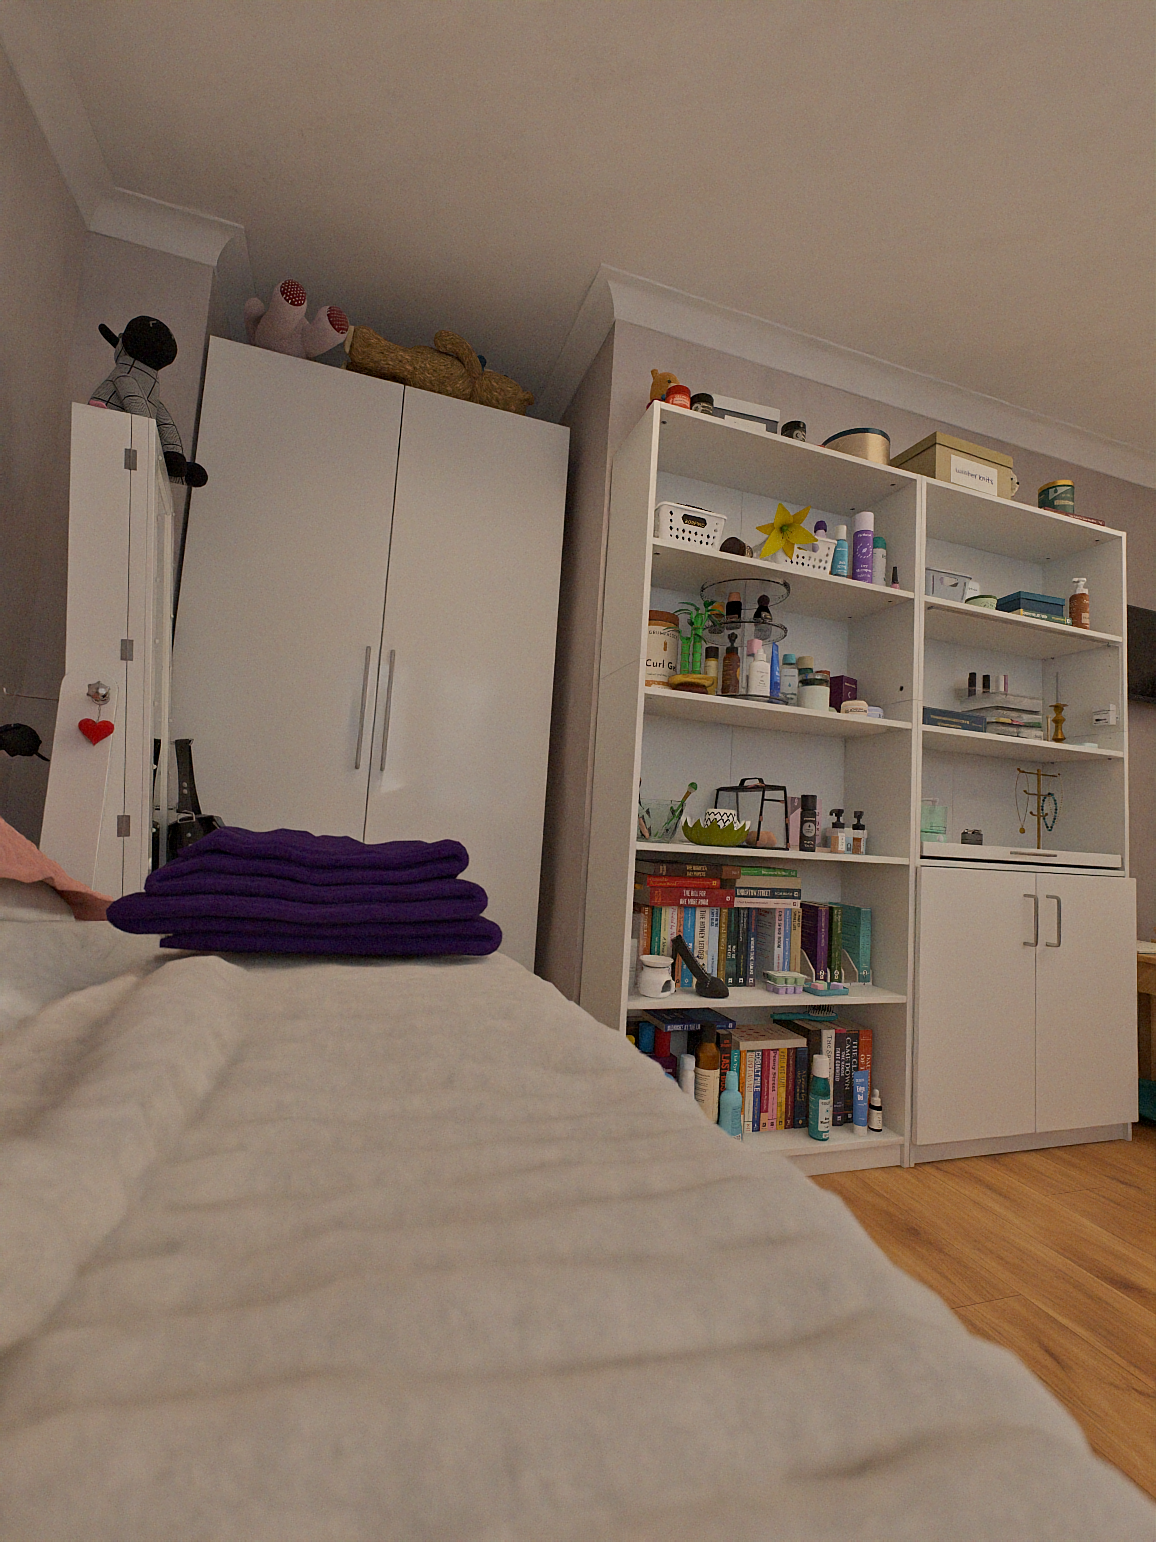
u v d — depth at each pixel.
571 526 2.103
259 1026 0.417
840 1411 0.172
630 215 1.630
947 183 1.502
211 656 1.690
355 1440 0.144
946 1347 0.189
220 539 1.714
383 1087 0.365
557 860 1.933
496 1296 0.182
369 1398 0.153
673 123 1.412
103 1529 0.127
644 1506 0.146
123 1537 0.127
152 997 0.393
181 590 1.679
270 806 1.711
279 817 1.716
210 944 0.633
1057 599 2.016
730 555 1.601
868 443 1.802
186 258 1.749
